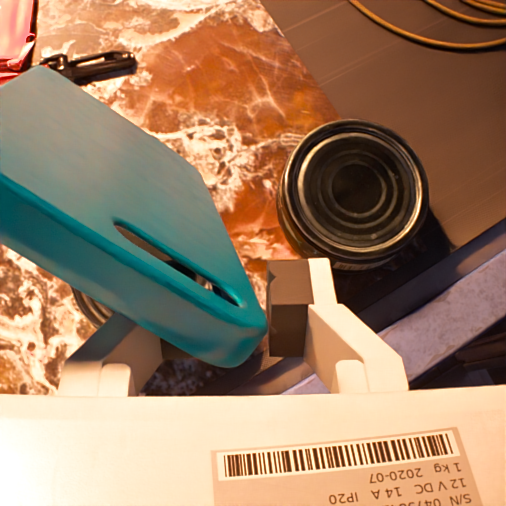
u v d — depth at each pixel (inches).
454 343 14.73
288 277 5.89
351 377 4.96
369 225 14.13
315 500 3.84
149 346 5.70
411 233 14.03
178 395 14.23
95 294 4.88
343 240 13.99
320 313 5.54
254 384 14.68
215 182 15.42
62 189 5.12
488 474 3.96
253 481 3.94
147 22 16.33
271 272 5.94
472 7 17.09
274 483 3.93
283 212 14.51
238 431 4.22
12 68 15.31
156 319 5.02
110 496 3.84
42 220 4.60
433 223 15.54
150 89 15.89
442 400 4.44
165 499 3.84
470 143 16.10
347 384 4.91
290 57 16.31
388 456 4.07
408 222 14.19
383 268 15.16
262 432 4.22
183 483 3.93
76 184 5.50
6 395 4.45
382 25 16.66
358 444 4.14
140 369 5.68
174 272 5.19
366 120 14.61
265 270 15.00
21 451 4.04
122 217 5.56
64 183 5.29
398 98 16.26
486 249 15.73
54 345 14.32
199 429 4.23
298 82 16.15
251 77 16.11
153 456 4.07
